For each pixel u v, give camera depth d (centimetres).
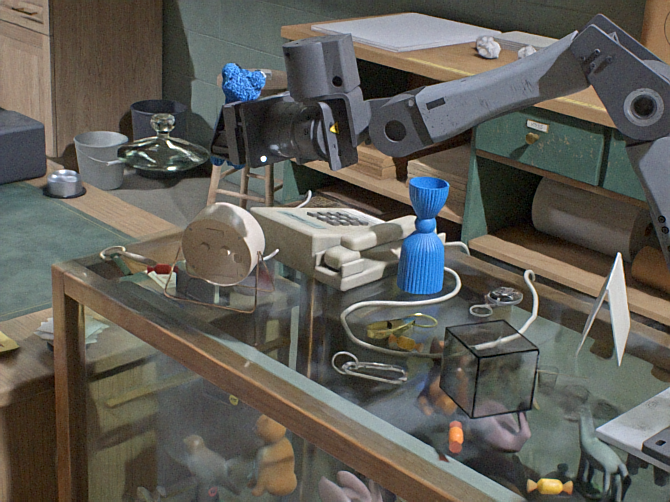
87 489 171.7
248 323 197.8
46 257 208.9
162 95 515.9
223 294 194.2
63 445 167.6
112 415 182.0
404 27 361.4
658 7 306.9
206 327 143.5
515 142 304.1
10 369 168.6
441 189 149.1
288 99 129.0
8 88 498.7
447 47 343.6
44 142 248.0
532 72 111.1
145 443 189.1
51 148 483.1
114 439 183.9
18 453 171.0
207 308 192.7
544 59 110.4
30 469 173.6
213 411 198.4
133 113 483.4
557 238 332.8
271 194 410.6
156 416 189.0
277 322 203.0
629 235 307.5
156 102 499.4
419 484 113.5
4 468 170.0
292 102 126.3
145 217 231.6
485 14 375.4
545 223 326.8
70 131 485.7
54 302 159.9
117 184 476.4
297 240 156.9
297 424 125.8
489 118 115.3
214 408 198.4
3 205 232.9
